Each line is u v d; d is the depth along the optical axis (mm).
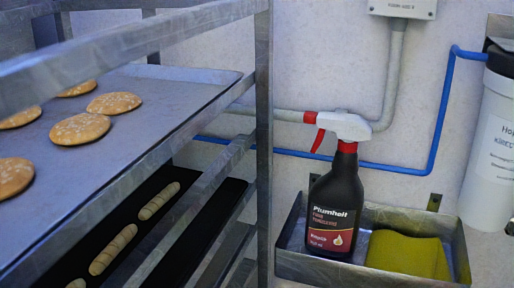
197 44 686
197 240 551
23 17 586
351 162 575
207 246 540
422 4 463
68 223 246
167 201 636
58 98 543
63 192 311
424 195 649
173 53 714
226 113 730
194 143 793
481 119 477
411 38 544
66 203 296
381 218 699
